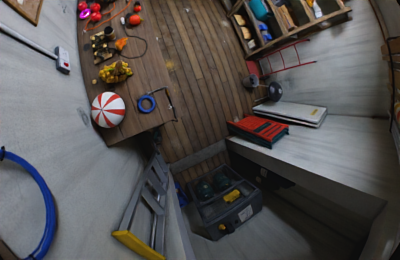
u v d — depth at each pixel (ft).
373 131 1.213
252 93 6.741
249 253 2.446
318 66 3.415
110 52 1.921
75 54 1.515
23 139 0.384
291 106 5.169
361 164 1.049
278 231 2.757
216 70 5.789
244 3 3.997
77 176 1.021
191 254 1.609
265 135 4.017
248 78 5.745
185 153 5.764
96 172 1.467
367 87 1.509
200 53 5.402
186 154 5.756
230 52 5.951
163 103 2.467
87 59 1.748
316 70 3.598
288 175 2.785
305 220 2.511
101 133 2.076
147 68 2.259
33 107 0.559
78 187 0.951
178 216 2.604
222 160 6.512
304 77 4.372
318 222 2.084
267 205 4.135
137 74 2.206
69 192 0.772
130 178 2.616
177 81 5.217
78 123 1.418
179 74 5.206
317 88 3.908
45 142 0.675
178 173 5.728
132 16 1.754
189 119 5.611
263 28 4.197
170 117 2.551
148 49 2.200
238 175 5.073
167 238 1.802
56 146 0.835
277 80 6.104
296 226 2.528
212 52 5.602
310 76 4.031
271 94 5.368
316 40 2.890
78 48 1.602
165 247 1.582
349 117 2.572
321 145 2.502
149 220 2.293
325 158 2.020
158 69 2.339
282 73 5.555
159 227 2.023
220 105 6.072
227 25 5.705
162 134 5.269
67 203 0.666
